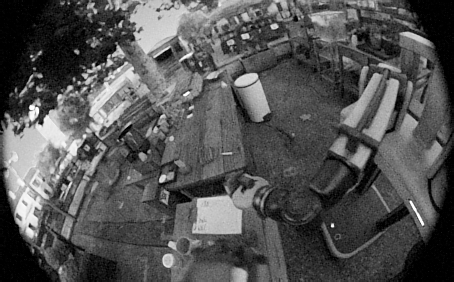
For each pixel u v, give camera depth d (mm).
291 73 2975
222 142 999
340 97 1885
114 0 1746
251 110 2184
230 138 992
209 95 1658
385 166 282
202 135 1158
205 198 803
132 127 1157
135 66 2934
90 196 3324
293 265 884
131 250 1548
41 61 508
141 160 1223
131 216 2047
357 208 763
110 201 2627
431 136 150
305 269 813
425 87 542
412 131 235
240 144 914
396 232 545
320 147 1547
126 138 1110
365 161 172
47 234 991
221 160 890
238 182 388
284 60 3634
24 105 511
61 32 418
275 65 3520
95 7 575
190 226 709
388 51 782
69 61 930
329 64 2422
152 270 1249
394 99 188
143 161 1193
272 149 1856
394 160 244
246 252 143
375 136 177
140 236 1690
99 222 2276
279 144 1859
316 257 843
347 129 214
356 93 1511
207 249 133
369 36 1023
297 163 1562
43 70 573
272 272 485
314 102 2075
